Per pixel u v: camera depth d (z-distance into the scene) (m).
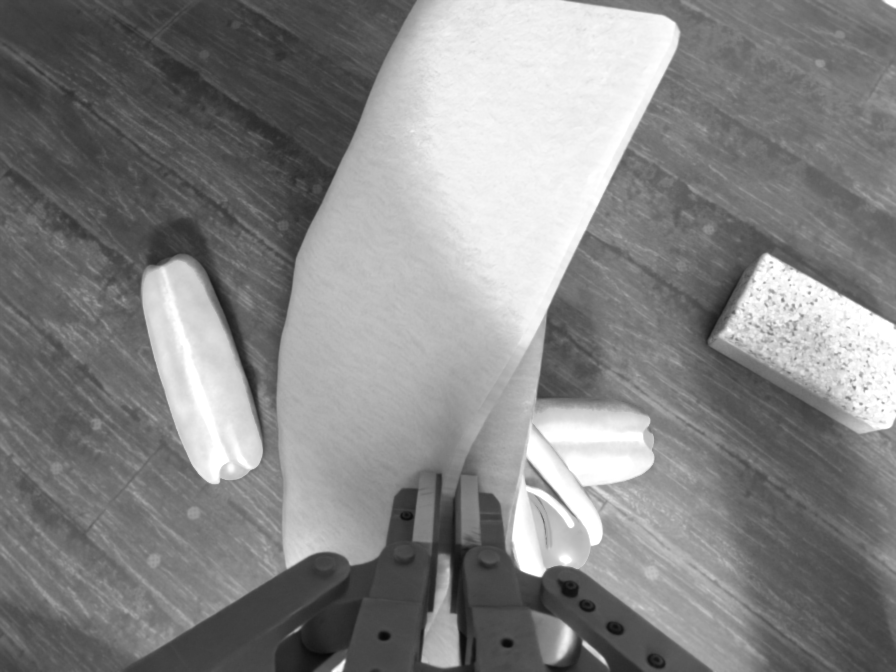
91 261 0.399
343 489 0.211
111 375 0.377
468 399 0.170
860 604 0.336
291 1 0.458
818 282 0.360
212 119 0.429
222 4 0.458
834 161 0.416
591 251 0.398
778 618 0.335
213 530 0.351
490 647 0.111
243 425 0.342
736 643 0.332
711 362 0.377
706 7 0.453
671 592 0.340
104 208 0.410
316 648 0.136
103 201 0.412
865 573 0.341
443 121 0.190
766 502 0.353
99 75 0.441
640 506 0.353
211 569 0.345
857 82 0.434
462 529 0.155
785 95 0.431
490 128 0.179
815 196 0.408
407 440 0.198
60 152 0.423
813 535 0.347
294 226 0.405
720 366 0.376
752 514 0.351
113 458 0.363
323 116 0.429
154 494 0.357
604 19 0.160
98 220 0.408
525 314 0.163
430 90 0.195
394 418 0.201
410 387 0.195
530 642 0.113
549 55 0.170
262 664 0.118
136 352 0.381
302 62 0.442
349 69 0.440
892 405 0.339
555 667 0.137
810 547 0.345
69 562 0.346
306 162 0.418
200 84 0.437
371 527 0.203
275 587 0.129
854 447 0.361
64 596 0.341
